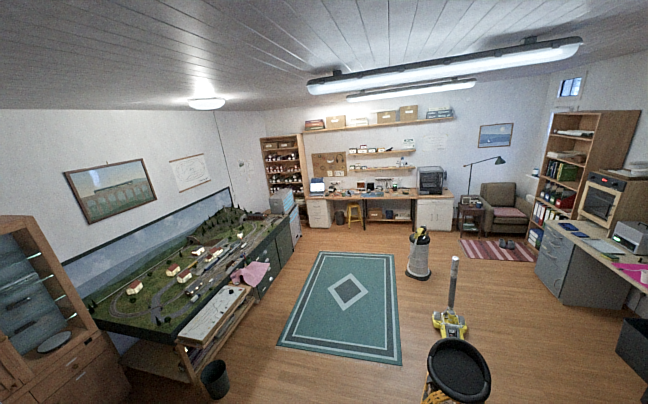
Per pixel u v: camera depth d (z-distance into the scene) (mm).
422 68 1464
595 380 1959
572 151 3171
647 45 2032
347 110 4737
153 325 1940
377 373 2192
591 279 2518
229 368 2387
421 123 4464
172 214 3050
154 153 2840
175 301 2193
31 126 1867
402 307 2898
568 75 3339
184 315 2011
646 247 2058
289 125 5172
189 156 3321
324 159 5215
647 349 1875
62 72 1037
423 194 4410
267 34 860
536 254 3599
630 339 2004
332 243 4561
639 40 1767
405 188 4790
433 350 1751
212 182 3765
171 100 2194
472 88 4060
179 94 1920
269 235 3345
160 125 2915
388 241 4414
